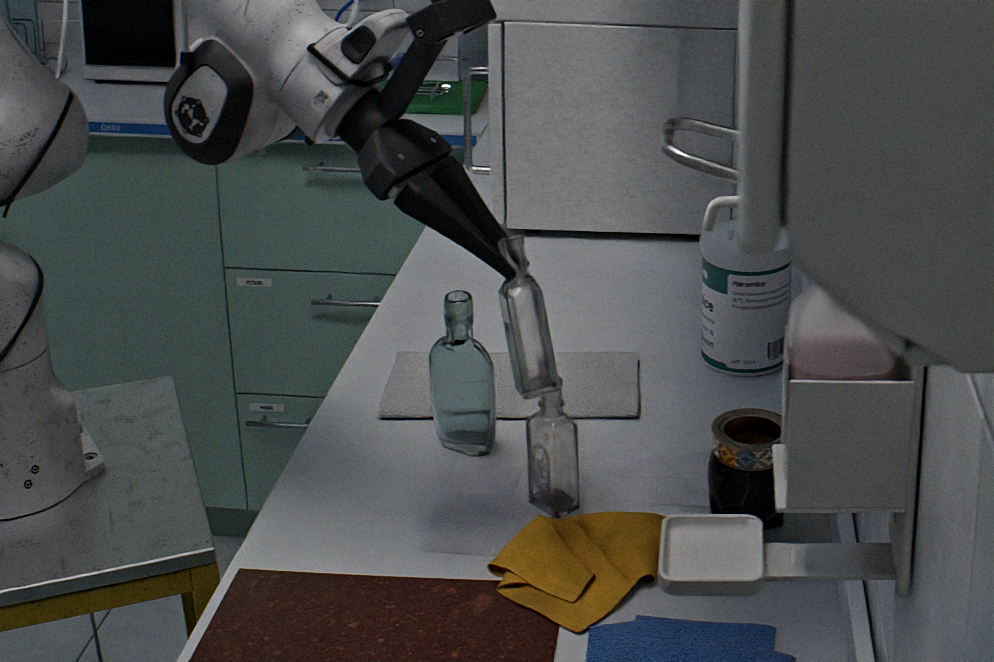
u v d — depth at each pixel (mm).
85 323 2507
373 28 1107
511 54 1936
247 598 1118
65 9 1319
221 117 1102
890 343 366
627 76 1967
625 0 1941
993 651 618
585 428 1481
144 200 2467
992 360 367
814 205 350
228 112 1104
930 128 349
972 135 351
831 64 341
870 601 1125
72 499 1227
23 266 1183
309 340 2578
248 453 2616
